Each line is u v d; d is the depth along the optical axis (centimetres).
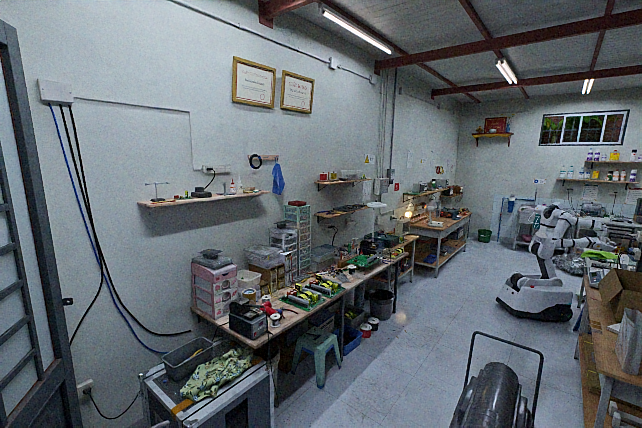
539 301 340.3
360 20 268.4
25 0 134.8
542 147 597.0
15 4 132.6
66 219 155.8
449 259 548.6
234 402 161.5
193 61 195.8
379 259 298.7
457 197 707.8
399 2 236.0
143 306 191.6
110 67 161.9
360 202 384.4
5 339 108.1
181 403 153.9
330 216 300.3
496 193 657.3
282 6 219.9
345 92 328.5
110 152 166.8
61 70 146.9
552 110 579.5
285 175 274.1
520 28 281.8
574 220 318.9
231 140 225.4
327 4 233.7
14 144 120.2
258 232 257.9
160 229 193.4
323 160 314.3
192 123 199.5
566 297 336.6
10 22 132.2
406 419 215.2
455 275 475.6
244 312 183.4
